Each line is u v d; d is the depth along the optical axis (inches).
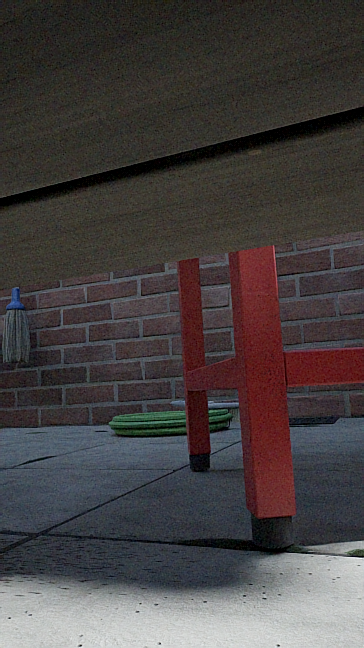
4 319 70.77
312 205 7.04
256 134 5.28
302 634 8.61
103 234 7.79
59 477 26.76
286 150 5.33
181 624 9.23
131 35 3.47
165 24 3.39
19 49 3.55
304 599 9.99
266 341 13.39
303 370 13.47
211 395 62.77
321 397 57.66
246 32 3.51
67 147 4.99
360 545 13.01
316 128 5.04
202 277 64.81
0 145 4.87
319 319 58.66
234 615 9.47
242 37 3.56
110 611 9.96
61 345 72.45
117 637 8.88
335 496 18.62
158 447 38.07
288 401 59.06
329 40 3.64
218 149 5.43
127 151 5.15
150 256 9.22
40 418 72.60
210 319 63.82
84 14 3.26
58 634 9.12
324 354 13.61
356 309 57.04
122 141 4.93
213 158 5.48
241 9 3.29
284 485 12.92
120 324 68.89
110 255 9.00
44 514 18.53
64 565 12.82
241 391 13.78
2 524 17.40
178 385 64.60
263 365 13.29
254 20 3.40
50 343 73.12
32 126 4.57
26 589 11.36
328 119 4.99
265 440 13.02
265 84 4.13
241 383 13.75
